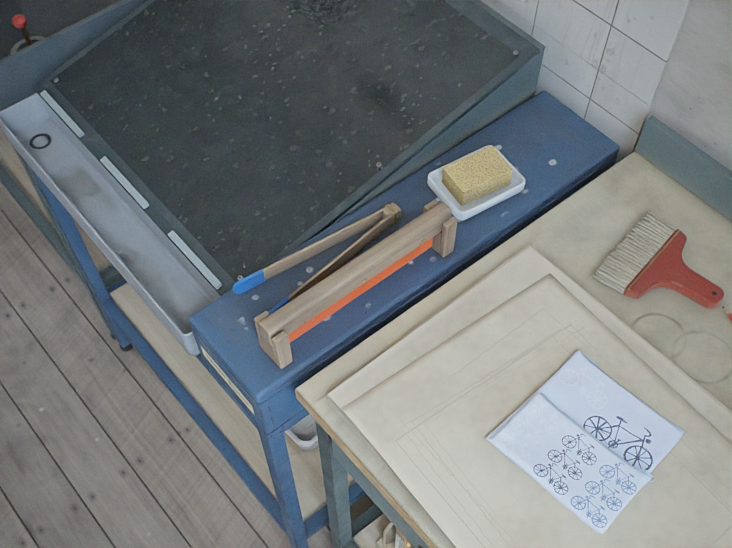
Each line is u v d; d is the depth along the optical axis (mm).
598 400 1127
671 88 1311
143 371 2241
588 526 1053
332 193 1349
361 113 1397
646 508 1063
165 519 2035
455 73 1392
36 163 1483
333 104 1415
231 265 1334
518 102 1461
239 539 2005
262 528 2018
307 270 1283
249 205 1370
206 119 1454
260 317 1152
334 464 1379
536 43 1397
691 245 1290
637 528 1050
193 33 1535
